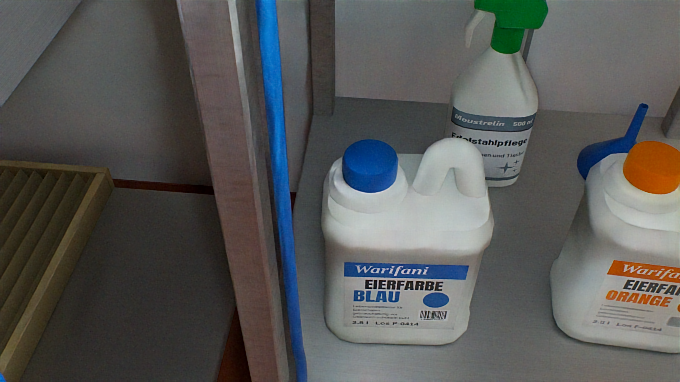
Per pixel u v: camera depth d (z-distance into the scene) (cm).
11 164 103.4
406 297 58.8
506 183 80.2
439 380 62.4
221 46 32.7
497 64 69.4
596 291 59.5
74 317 88.3
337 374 62.8
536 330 66.4
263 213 42.7
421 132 88.4
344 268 55.9
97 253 96.2
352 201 53.0
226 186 40.2
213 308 89.4
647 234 52.9
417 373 62.9
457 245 53.0
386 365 63.5
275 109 30.9
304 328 66.5
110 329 87.0
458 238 52.7
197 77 34.3
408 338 63.4
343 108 92.1
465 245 53.0
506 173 78.8
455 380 62.4
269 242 45.8
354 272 56.3
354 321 61.9
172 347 85.1
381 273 56.3
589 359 64.0
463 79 72.8
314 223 76.6
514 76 70.0
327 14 79.2
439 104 92.8
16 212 98.2
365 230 52.7
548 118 90.6
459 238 52.7
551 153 85.4
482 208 54.0
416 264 55.2
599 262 57.2
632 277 56.8
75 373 82.4
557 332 66.2
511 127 73.5
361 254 54.1
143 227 99.8
